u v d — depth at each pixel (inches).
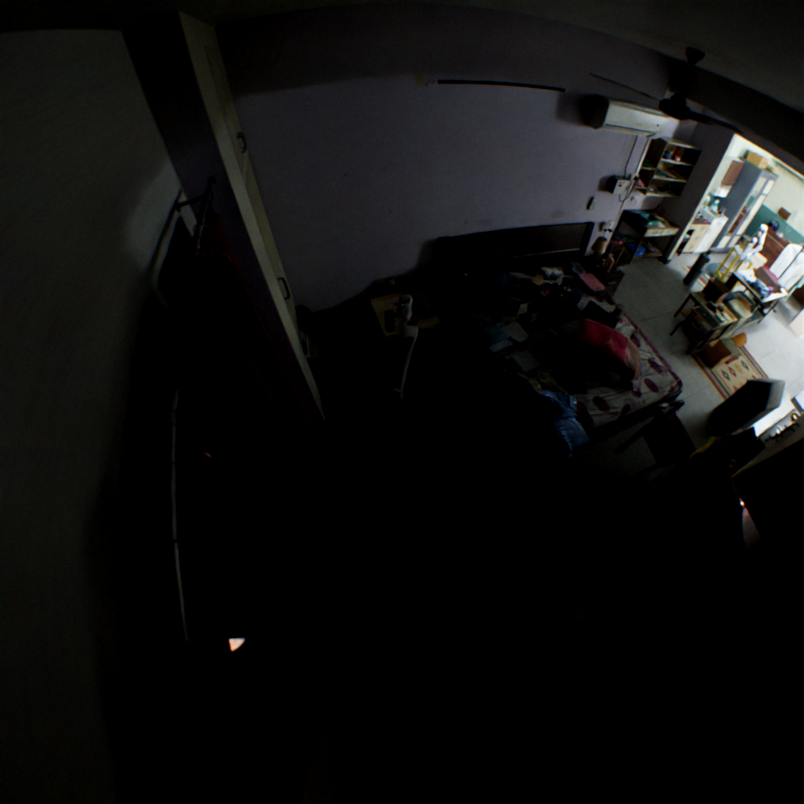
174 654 16.70
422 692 36.98
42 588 9.66
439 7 51.89
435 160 90.42
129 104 24.01
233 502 20.89
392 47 59.20
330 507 73.22
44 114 11.97
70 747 6.73
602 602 54.11
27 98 10.04
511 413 104.35
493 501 79.66
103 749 8.12
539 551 83.17
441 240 114.87
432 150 87.31
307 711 21.79
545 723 30.24
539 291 126.90
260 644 18.13
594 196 115.07
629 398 102.83
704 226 166.06
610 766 17.59
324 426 114.72
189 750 12.97
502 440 115.01
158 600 17.72
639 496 63.48
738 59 24.04
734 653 22.15
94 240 19.24
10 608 7.62
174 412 19.27
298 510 45.11
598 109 79.35
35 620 8.56
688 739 15.45
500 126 84.42
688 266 180.32
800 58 10.31
